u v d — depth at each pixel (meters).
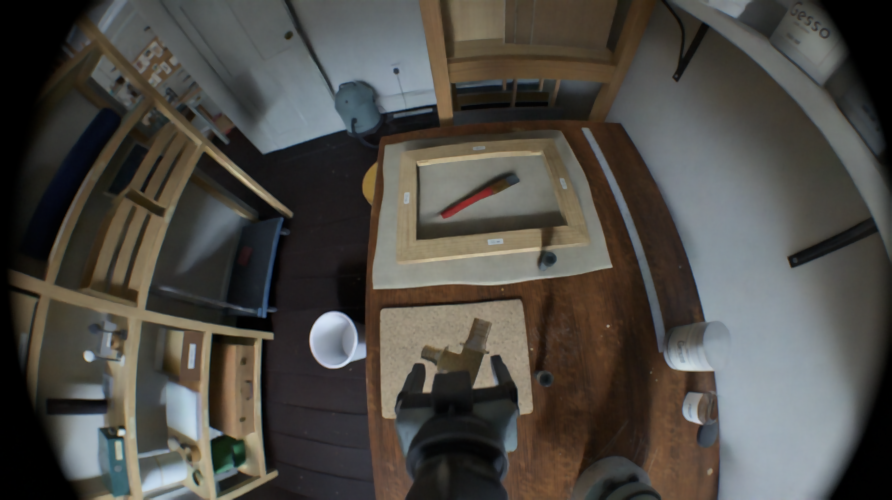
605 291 0.418
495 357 0.217
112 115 0.393
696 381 0.323
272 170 1.921
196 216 1.116
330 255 1.501
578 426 0.335
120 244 0.591
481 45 0.537
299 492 0.937
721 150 0.297
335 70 1.526
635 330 0.383
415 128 1.869
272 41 1.059
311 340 1.043
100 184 0.455
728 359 0.243
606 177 0.511
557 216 0.484
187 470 0.557
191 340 0.750
